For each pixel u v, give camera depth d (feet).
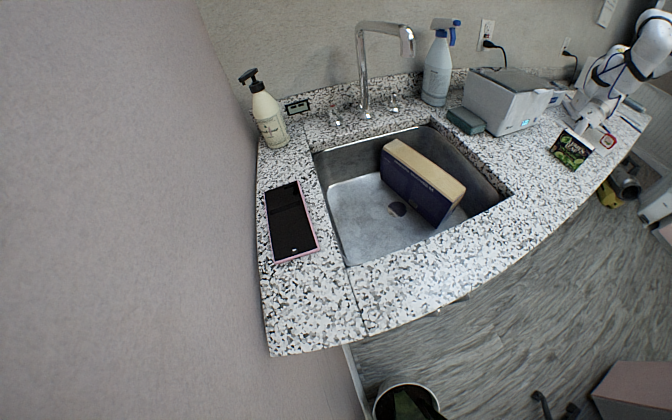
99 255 0.221
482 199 1.219
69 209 0.182
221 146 1.007
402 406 1.197
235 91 1.404
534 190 0.900
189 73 0.751
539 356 1.614
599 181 0.798
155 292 0.326
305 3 1.063
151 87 0.479
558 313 1.947
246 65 1.283
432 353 2.223
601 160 0.910
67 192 0.184
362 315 0.671
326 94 1.623
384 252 1.373
